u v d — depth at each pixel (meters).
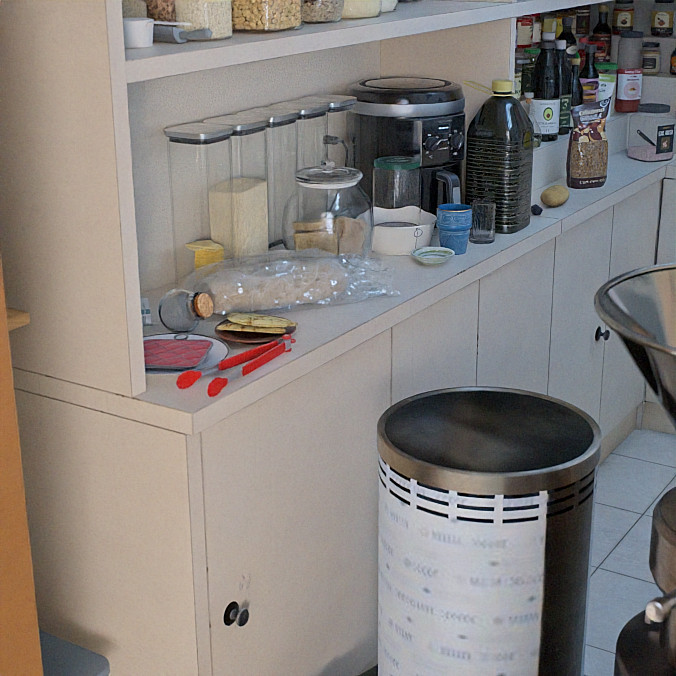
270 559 2.194
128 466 2.009
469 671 2.018
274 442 2.139
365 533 2.489
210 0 2.053
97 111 1.825
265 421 2.103
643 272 1.815
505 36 2.937
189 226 2.593
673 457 3.828
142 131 2.417
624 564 3.204
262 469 2.121
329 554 2.376
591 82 3.731
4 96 1.922
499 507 1.915
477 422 2.099
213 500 2.011
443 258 2.655
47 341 2.029
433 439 2.033
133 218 1.888
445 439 2.032
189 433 1.911
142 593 2.080
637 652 1.821
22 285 2.024
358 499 2.439
